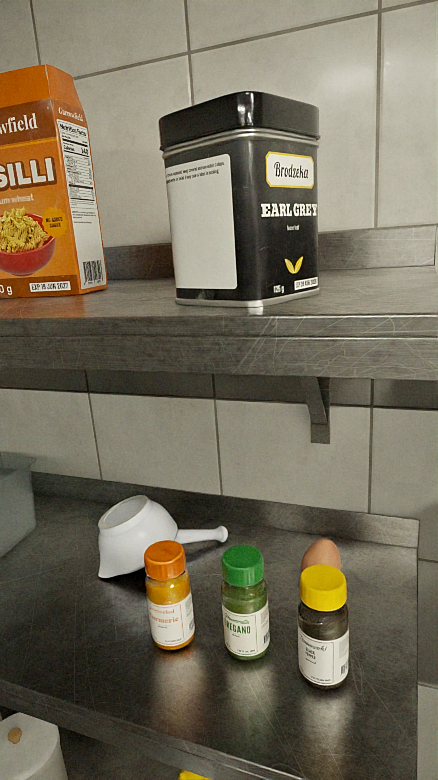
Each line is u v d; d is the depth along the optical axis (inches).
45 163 17.11
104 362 12.33
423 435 22.71
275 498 26.49
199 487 28.05
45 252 18.15
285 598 21.47
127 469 29.53
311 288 12.99
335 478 24.91
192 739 15.61
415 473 23.37
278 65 20.32
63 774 31.63
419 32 18.32
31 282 18.72
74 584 23.34
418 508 23.82
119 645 19.56
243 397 25.40
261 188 11.02
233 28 20.50
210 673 17.99
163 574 18.02
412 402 22.44
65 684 17.94
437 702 26.68
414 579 22.04
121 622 20.76
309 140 11.92
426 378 9.71
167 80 22.07
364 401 23.22
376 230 20.58
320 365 10.40
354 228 21.15
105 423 29.09
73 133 17.52
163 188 23.62
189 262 12.56
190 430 27.13
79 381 28.86
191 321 11.15
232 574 17.32
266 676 17.70
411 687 16.84
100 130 23.88
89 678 18.13
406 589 21.47
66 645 19.74
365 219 20.89
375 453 23.78
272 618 20.39
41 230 17.93
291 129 11.28
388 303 10.86
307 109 11.64
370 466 24.06
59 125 16.81
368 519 24.59
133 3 21.60
